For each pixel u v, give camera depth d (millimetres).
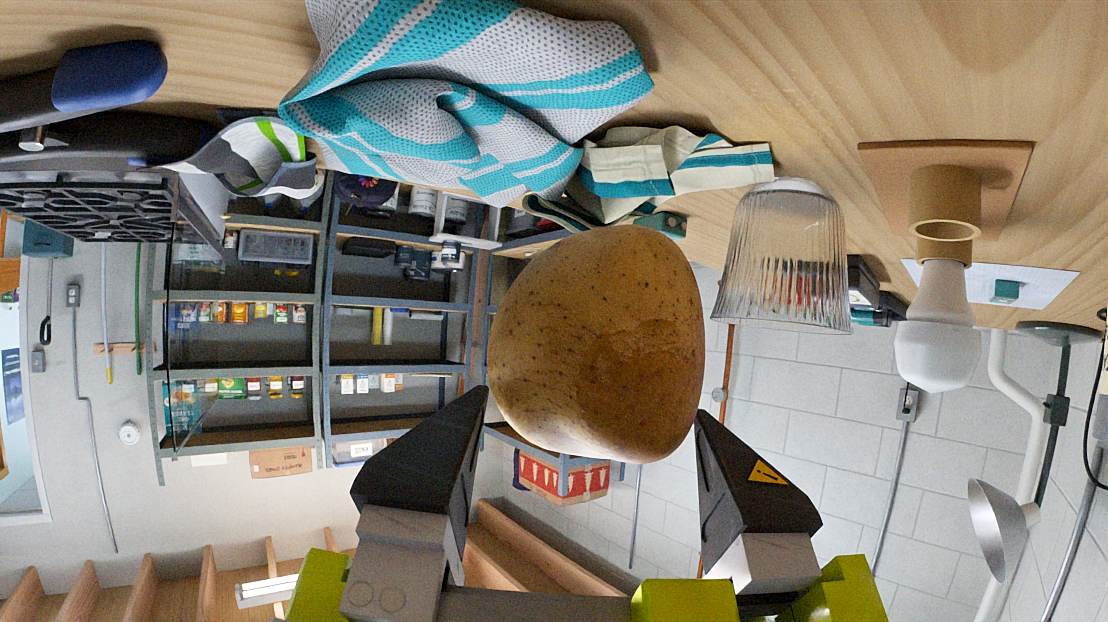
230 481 1941
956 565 1298
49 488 1074
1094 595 410
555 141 174
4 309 1206
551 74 119
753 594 115
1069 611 486
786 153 193
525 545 2834
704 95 150
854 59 109
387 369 2229
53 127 69
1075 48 63
